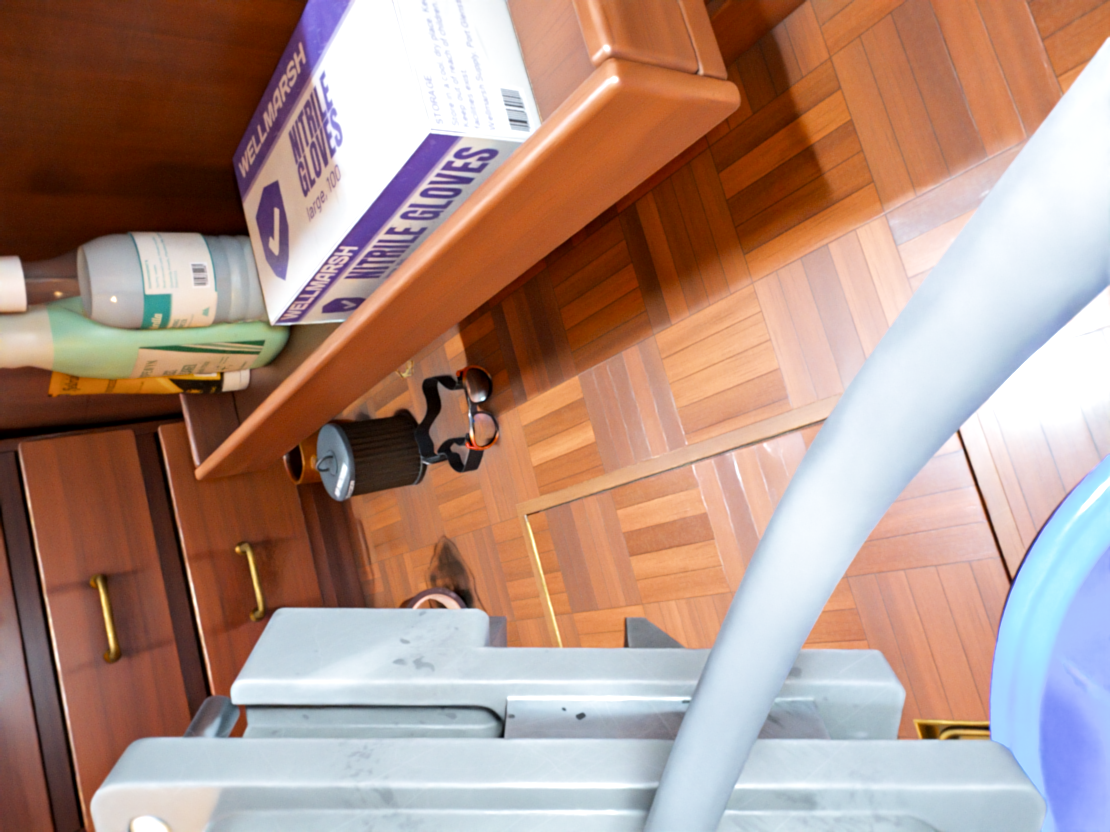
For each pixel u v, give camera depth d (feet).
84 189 1.881
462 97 1.161
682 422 2.350
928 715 1.860
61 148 1.709
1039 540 0.802
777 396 2.076
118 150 1.770
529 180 1.062
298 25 1.392
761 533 2.174
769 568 0.175
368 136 1.245
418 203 1.319
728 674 0.195
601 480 2.668
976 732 1.784
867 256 1.833
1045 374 1.574
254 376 2.480
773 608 0.178
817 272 1.939
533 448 2.951
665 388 2.386
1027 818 0.292
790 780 0.289
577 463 2.760
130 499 3.664
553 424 2.838
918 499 1.812
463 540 3.439
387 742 0.303
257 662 0.346
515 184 1.065
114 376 2.065
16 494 3.466
